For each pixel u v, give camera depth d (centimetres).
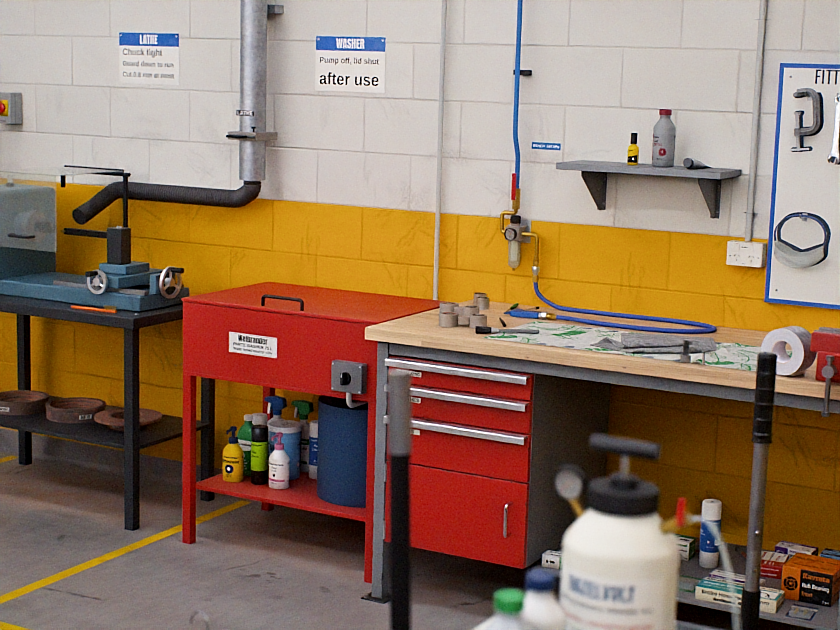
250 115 562.1
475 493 471.9
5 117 632.7
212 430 596.4
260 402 596.6
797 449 494.5
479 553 474.0
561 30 515.5
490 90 531.2
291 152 574.6
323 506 522.3
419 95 545.1
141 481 625.1
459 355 469.0
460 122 538.5
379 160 556.5
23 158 640.1
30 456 646.2
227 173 590.2
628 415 521.7
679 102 498.7
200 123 593.4
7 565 517.3
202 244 600.4
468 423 469.9
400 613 223.9
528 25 521.2
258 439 543.8
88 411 590.3
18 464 645.6
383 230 559.5
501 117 530.5
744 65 486.8
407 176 551.7
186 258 605.1
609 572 208.3
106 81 613.3
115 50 609.1
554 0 515.4
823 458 490.7
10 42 635.3
